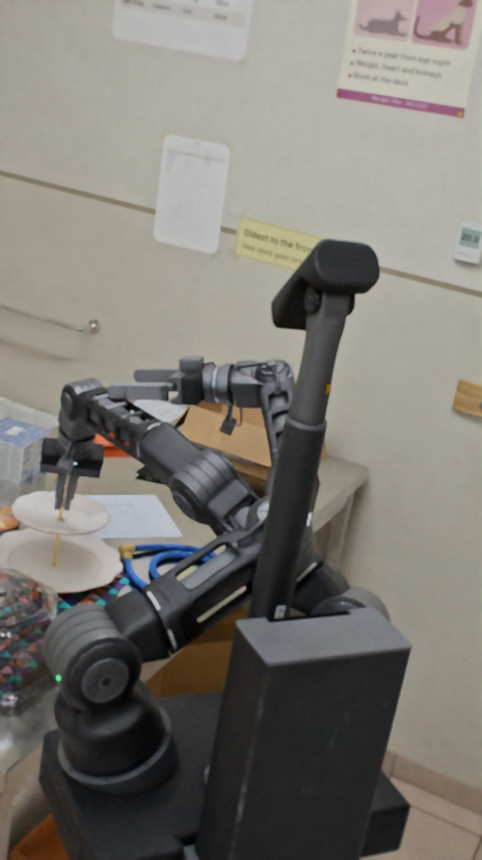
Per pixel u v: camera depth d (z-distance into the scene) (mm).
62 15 3016
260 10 2759
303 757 1232
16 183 3217
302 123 2781
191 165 2948
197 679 2798
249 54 2800
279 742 1206
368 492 2945
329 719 1226
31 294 3289
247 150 2866
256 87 2813
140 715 1373
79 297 3213
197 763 1472
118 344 3192
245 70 2815
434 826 2939
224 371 1739
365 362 2859
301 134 2789
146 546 2211
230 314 3003
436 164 2654
